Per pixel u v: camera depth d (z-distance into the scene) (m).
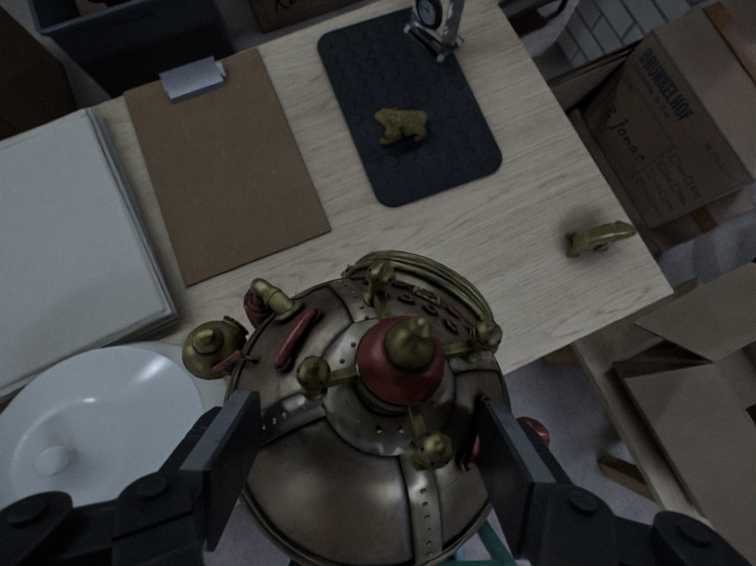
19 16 1.562
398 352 0.086
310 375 0.086
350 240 0.558
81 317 0.506
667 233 1.056
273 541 0.122
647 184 0.998
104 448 0.356
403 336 0.084
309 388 0.088
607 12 1.309
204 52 1.063
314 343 0.125
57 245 0.525
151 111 0.592
